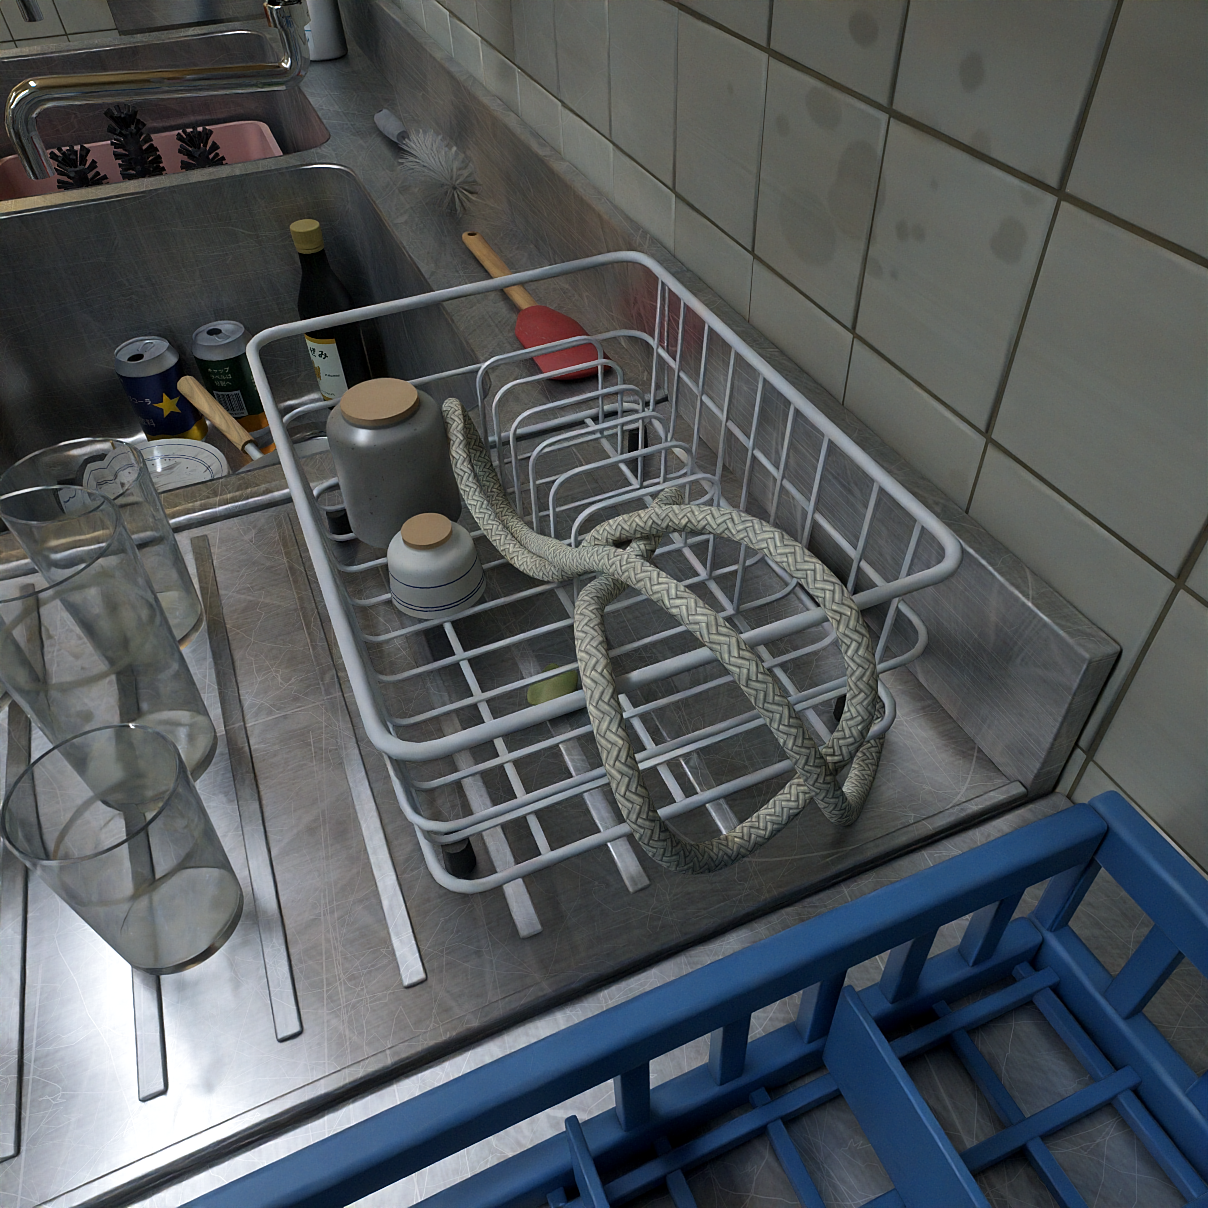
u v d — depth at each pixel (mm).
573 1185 328
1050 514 397
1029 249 367
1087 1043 350
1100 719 407
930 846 421
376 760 472
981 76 364
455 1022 371
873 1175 332
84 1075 372
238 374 1073
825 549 542
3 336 1032
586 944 400
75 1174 348
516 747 474
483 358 738
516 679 507
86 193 1001
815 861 423
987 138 370
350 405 511
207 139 1389
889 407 477
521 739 478
